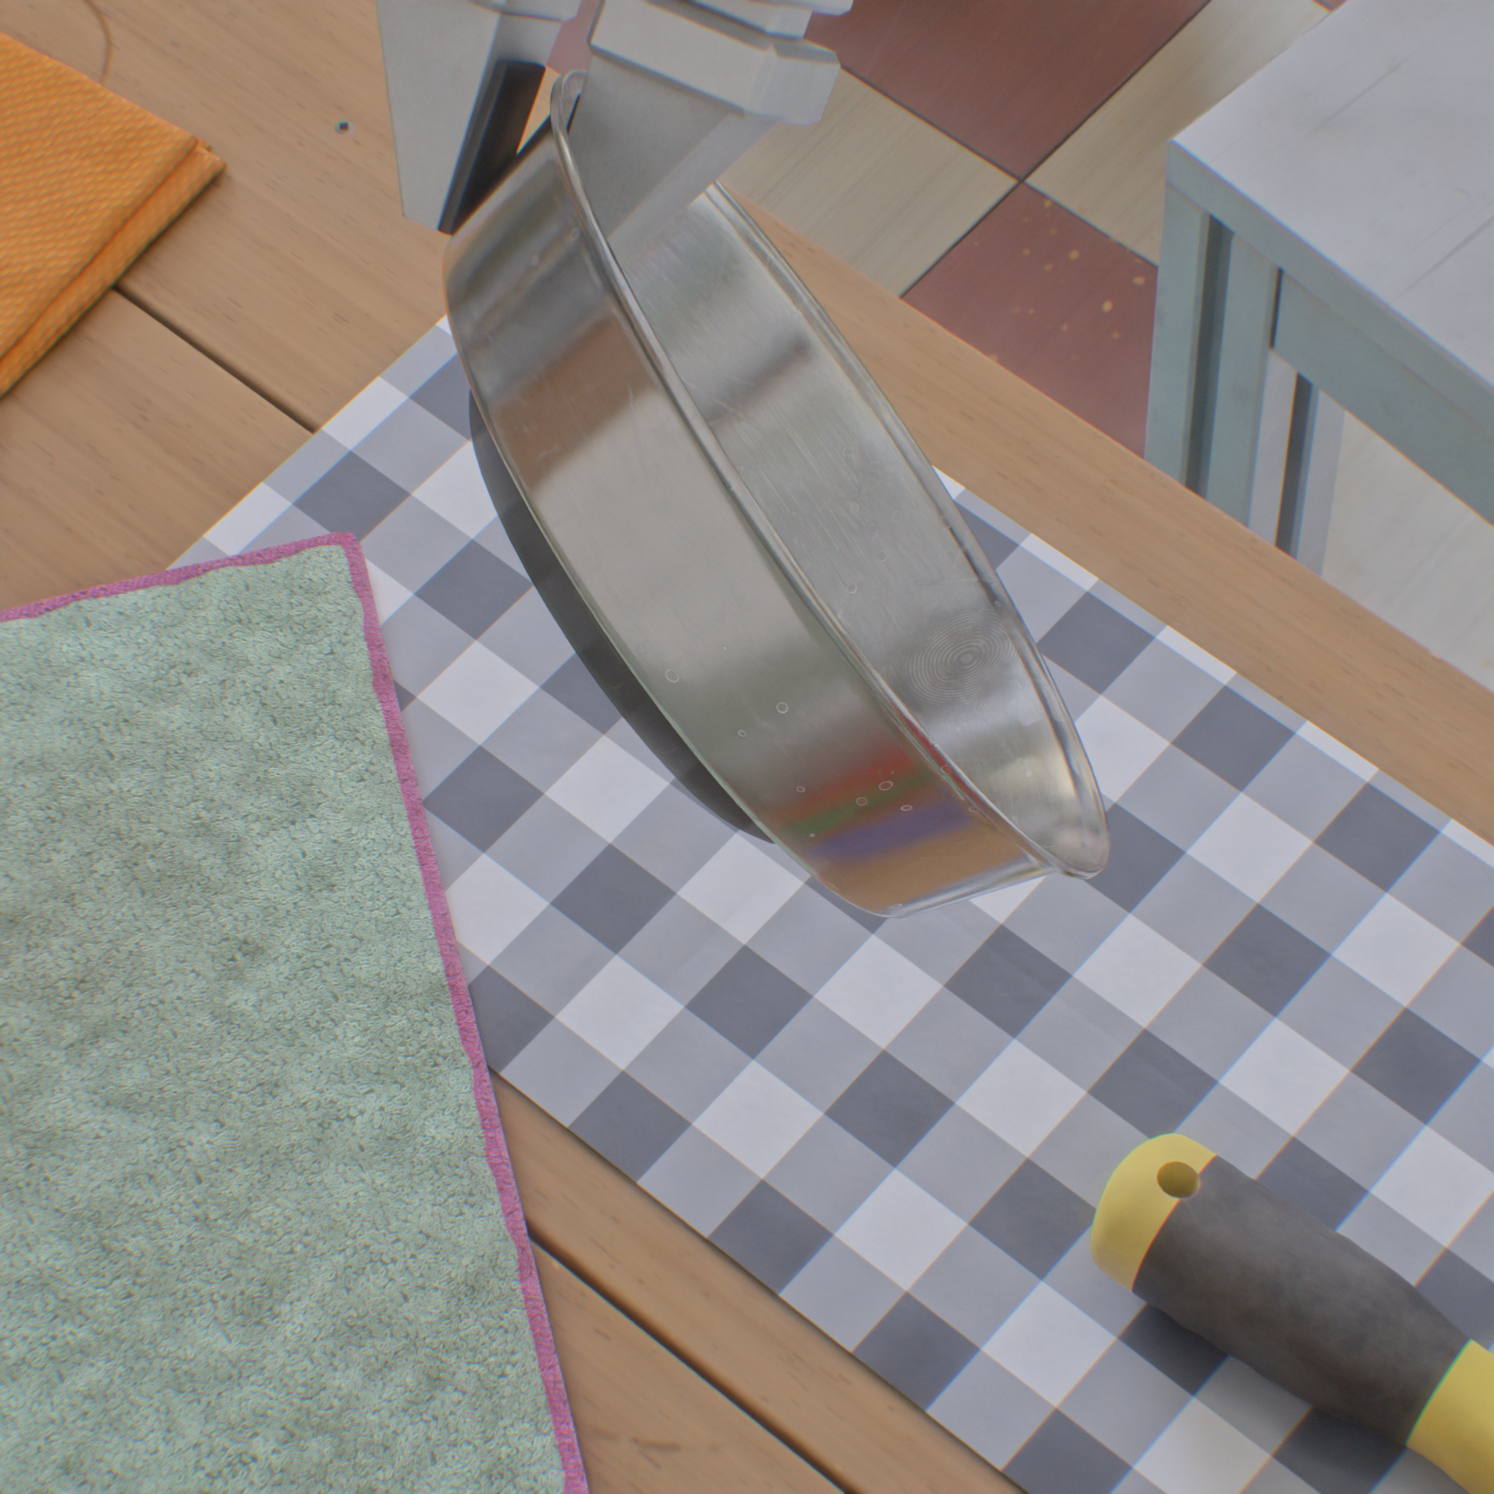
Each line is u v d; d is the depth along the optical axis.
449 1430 0.834
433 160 0.624
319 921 0.898
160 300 0.998
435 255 1.001
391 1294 0.851
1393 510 2.009
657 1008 0.887
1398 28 1.020
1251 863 0.899
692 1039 0.883
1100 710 0.922
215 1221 0.861
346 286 0.997
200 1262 0.856
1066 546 0.947
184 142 1.014
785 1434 0.837
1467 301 0.975
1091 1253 0.852
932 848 0.586
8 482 0.971
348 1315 0.849
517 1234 0.857
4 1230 0.863
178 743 0.923
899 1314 0.847
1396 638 0.930
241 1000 0.889
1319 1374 0.811
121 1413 0.839
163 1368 0.844
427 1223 0.859
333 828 0.910
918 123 2.152
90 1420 0.839
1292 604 0.936
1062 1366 0.839
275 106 1.029
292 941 0.896
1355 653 0.929
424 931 0.895
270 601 0.943
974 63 2.172
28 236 1.001
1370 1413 0.812
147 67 1.037
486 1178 0.864
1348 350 1.004
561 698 0.930
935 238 2.111
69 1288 0.855
